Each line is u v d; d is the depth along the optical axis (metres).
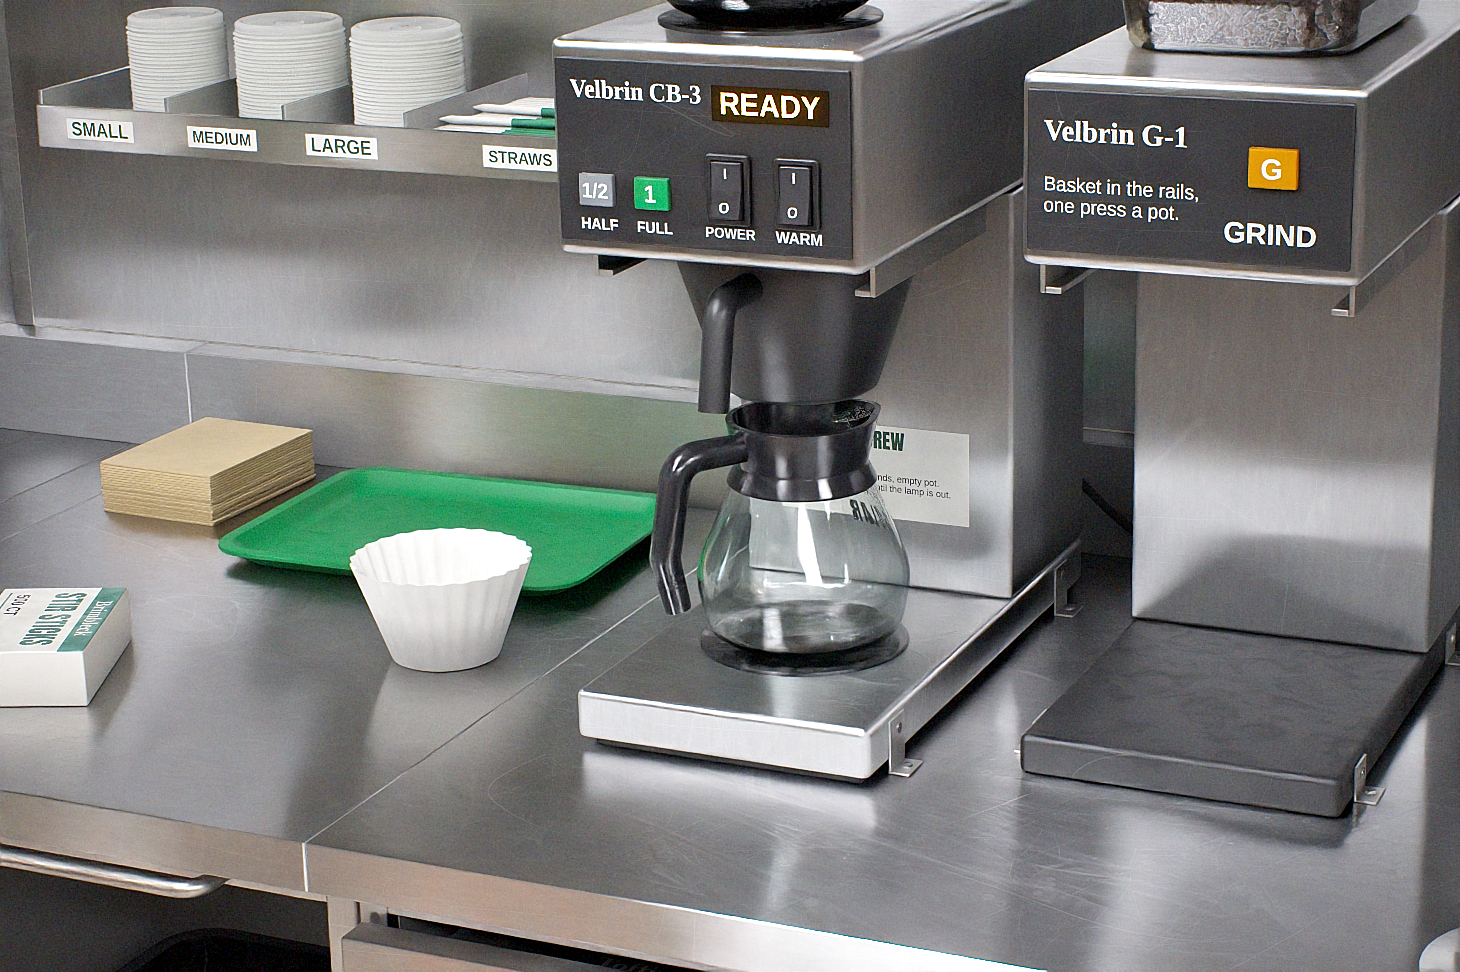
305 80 2.680
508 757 2.217
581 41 2.070
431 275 2.879
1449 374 2.253
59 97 2.733
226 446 2.843
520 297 2.844
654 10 2.183
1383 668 2.262
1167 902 1.954
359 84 2.650
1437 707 2.267
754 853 2.043
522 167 2.516
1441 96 2.125
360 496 2.832
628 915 1.983
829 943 1.924
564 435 2.819
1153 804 2.106
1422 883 1.973
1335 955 1.876
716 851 2.048
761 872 2.014
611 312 2.808
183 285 3.003
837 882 1.996
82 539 2.740
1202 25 2.053
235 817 2.125
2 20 3.003
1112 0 2.524
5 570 2.661
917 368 2.357
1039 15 2.295
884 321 2.184
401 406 2.887
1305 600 2.313
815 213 2.021
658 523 2.209
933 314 2.338
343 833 2.093
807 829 2.079
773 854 2.041
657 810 2.117
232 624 2.511
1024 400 2.357
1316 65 2.004
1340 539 2.288
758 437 2.210
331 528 2.743
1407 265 2.117
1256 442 2.294
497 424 2.847
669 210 2.070
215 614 2.536
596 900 1.991
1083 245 2.026
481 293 2.861
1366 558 2.284
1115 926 1.922
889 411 2.377
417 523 2.750
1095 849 2.036
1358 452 2.263
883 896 1.973
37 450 3.020
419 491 2.833
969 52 2.167
